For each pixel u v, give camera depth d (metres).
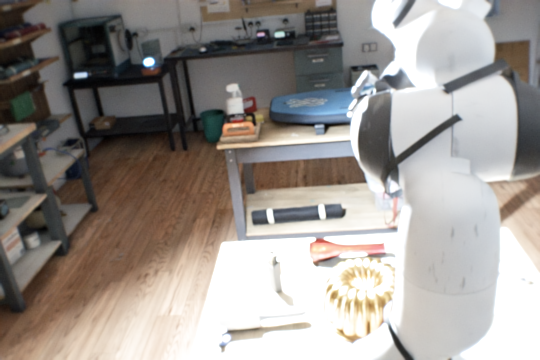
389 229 2.957
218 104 5.504
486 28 0.612
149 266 3.248
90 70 4.841
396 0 0.794
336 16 4.892
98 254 3.441
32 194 3.275
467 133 0.547
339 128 2.815
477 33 0.586
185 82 5.422
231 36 4.824
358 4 5.004
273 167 4.489
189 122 5.268
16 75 3.748
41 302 3.010
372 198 3.263
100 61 4.978
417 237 0.539
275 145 2.777
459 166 0.550
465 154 0.554
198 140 5.318
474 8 0.912
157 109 5.565
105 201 4.188
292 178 4.243
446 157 0.556
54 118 4.481
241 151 2.802
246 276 1.533
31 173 3.215
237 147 2.752
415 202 0.539
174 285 3.036
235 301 1.430
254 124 2.885
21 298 2.934
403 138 0.566
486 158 0.552
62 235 3.436
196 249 3.378
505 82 0.570
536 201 3.519
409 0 0.738
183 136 5.018
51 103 4.649
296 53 4.618
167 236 3.571
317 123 2.748
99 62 4.934
